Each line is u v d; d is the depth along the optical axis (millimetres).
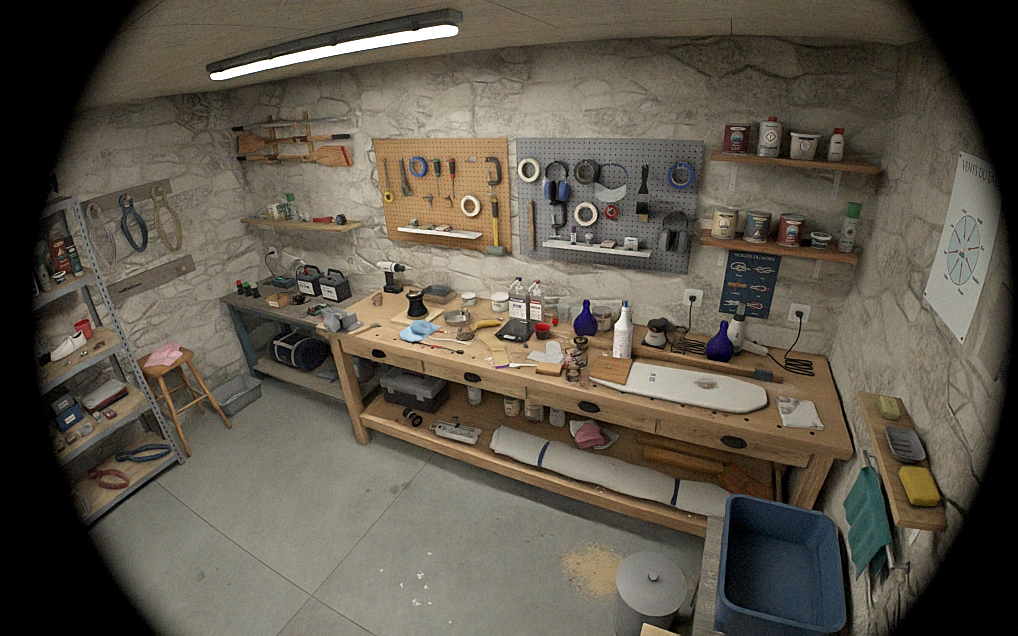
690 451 2271
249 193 3224
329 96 2530
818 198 1700
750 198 1819
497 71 2053
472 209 2407
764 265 1902
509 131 2156
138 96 2188
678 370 1849
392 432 2608
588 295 2348
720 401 1647
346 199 2811
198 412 3075
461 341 2164
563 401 1915
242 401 3099
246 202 3214
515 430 2393
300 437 2847
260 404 3178
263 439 2824
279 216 2965
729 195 1851
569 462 2155
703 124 1779
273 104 2749
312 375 3248
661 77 1771
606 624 1727
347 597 1849
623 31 1584
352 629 1714
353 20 1167
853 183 1619
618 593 1552
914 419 1039
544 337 2156
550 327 2163
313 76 2518
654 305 2211
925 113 1143
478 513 2285
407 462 2635
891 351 1269
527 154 2141
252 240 3318
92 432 2068
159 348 2640
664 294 2165
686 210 1933
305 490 2430
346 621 1746
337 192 2820
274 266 3456
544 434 2479
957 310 898
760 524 1484
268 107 2779
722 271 1997
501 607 1815
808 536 1415
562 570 1971
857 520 1105
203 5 777
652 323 2044
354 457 2678
